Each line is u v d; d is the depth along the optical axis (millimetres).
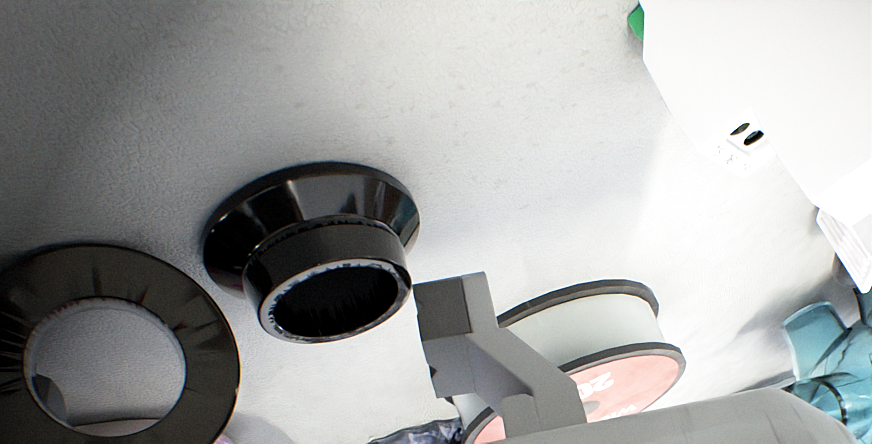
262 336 186
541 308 224
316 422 242
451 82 135
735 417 123
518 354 141
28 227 129
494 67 136
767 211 229
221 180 136
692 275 251
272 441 242
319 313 165
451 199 166
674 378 260
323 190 140
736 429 121
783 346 367
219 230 141
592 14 134
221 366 145
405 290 159
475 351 146
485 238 184
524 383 137
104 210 132
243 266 147
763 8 121
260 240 142
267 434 236
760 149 137
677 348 240
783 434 120
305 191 139
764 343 351
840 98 114
